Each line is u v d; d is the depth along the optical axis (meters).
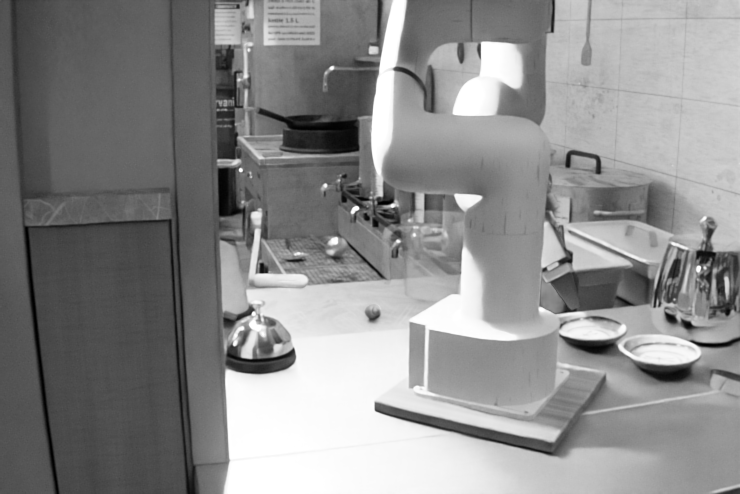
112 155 0.641
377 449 0.755
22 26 0.598
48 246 0.621
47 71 0.611
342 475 0.706
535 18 0.875
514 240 0.794
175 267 0.675
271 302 1.469
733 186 1.852
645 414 0.829
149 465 0.684
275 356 0.928
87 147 0.633
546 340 0.810
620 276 1.372
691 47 1.966
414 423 0.809
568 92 2.576
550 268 1.008
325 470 0.714
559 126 2.647
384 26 4.446
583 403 0.828
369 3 4.429
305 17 4.336
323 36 4.394
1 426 0.634
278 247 3.493
